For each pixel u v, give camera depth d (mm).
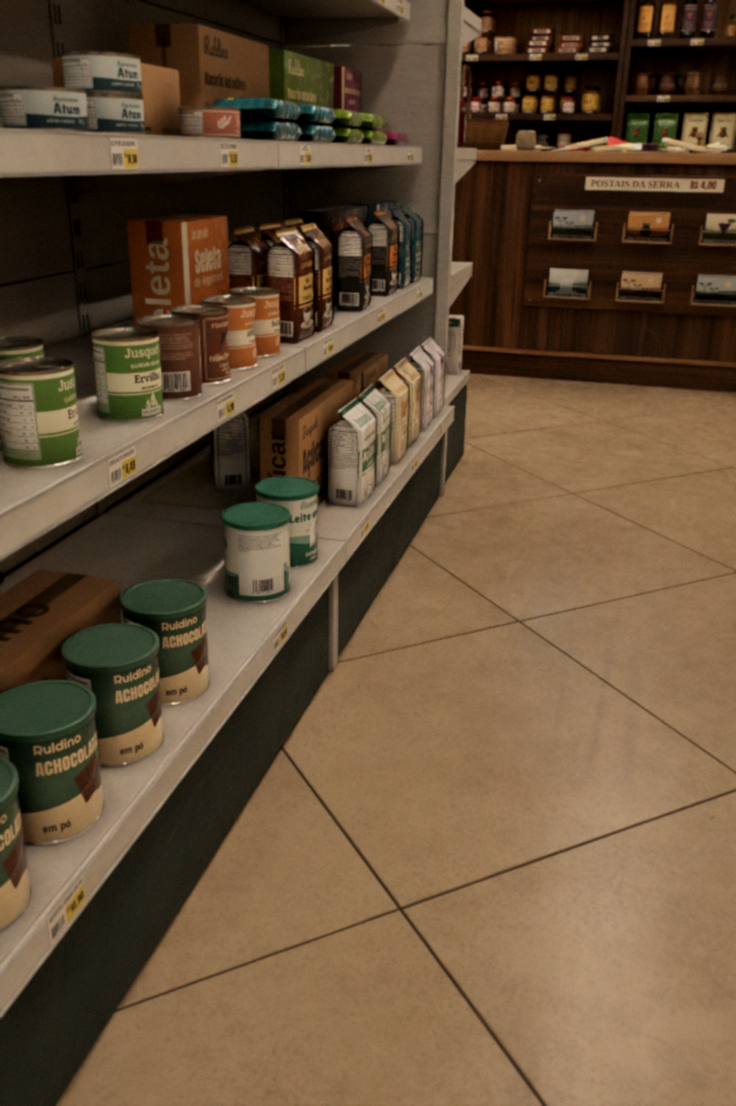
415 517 2338
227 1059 1008
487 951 1150
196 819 1206
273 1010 1066
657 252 3762
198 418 1184
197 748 1117
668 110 5450
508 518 2514
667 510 2591
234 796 1330
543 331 4009
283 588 1428
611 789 1446
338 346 1716
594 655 1832
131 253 1355
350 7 2110
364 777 1462
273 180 2375
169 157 1123
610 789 1446
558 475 2859
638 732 1590
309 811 1385
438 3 2254
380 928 1180
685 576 2184
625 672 1774
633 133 5260
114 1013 1059
